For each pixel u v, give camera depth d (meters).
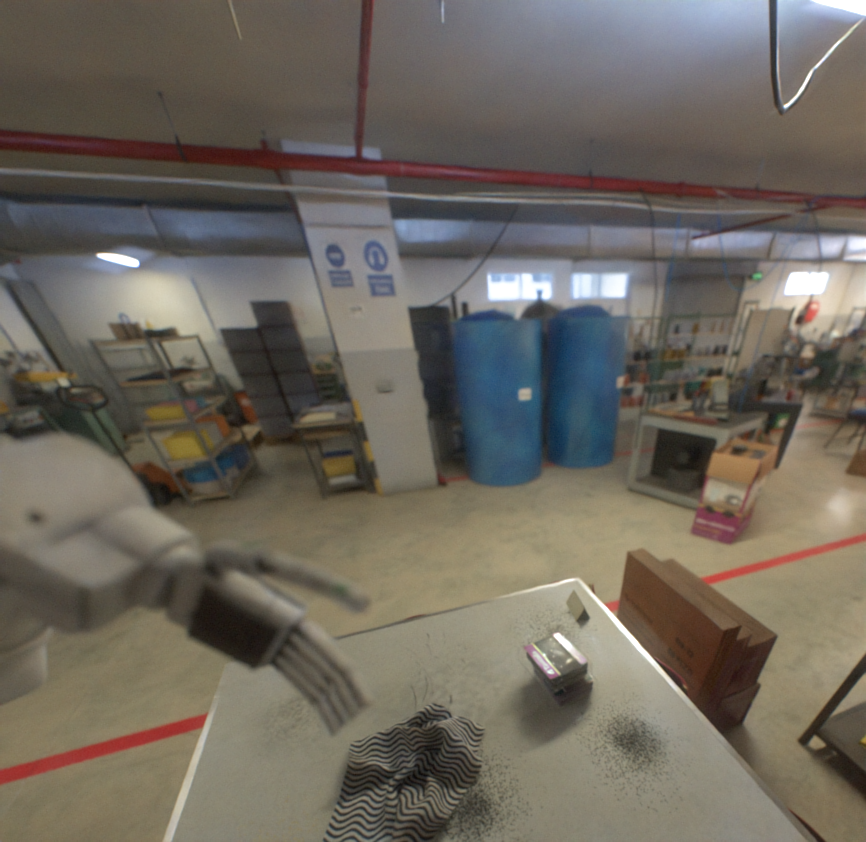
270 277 6.780
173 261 6.281
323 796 0.668
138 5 1.531
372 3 1.270
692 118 2.582
